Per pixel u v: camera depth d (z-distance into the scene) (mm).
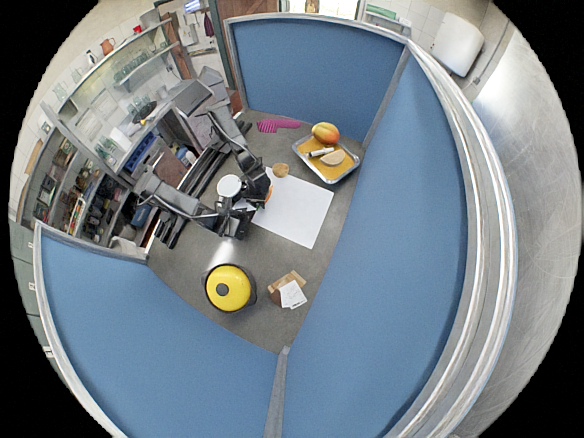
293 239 724
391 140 423
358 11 784
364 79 566
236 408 179
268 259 692
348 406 94
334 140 775
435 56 688
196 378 220
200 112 1462
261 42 536
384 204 333
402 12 556
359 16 843
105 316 168
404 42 301
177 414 83
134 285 408
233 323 588
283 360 480
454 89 98
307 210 771
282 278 662
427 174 187
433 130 185
